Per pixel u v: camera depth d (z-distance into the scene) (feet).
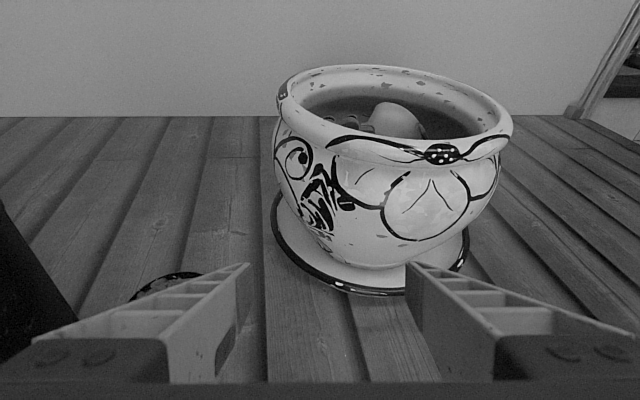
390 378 0.930
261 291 1.137
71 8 1.785
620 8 2.314
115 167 1.689
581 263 1.358
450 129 1.309
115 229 1.330
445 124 1.318
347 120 1.067
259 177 1.707
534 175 1.923
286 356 0.960
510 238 1.454
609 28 2.391
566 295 1.216
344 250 1.064
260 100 2.272
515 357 0.179
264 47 2.070
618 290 1.254
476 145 0.799
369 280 1.175
